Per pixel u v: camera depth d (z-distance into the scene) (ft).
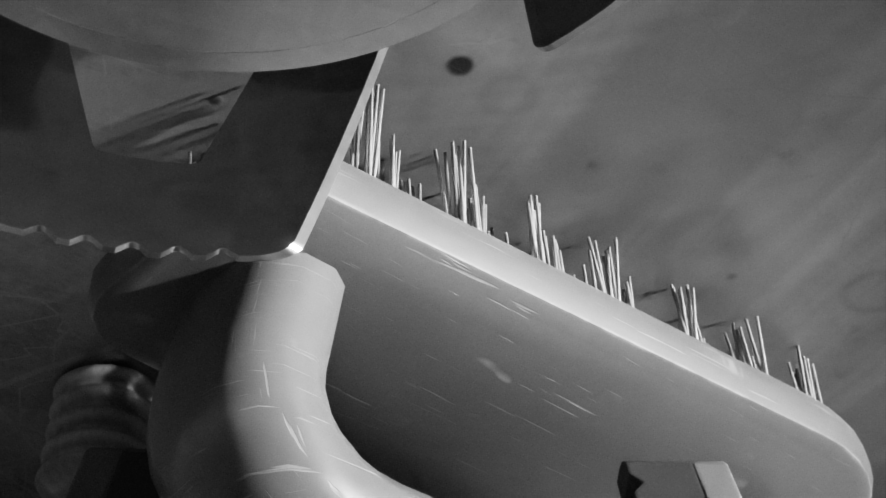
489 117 0.685
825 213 0.758
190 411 0.520
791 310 0.823
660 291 0.801
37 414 0.853
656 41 0.654
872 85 0.686
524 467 0.724
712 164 0.722
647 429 0.704
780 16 0.648
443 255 0.594
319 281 0.575
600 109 0.686
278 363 0.521
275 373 0.518
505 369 0.656
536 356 0.649
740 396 0.693
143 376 0.820
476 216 0.655
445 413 0.681
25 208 0.439
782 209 0.753
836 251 0.784
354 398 0.666
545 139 0.699
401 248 0.585
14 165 0.451
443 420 0.685
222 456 0.506
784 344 0.849
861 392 0.896
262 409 0.506
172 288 0.594
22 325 0.785
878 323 0.839
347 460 0.512
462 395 0.670
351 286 0.601
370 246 0.581
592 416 0.692
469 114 0.682
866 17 0.652
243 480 0.499
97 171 0.466
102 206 0.454
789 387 0.733
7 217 0.432
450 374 0.656
